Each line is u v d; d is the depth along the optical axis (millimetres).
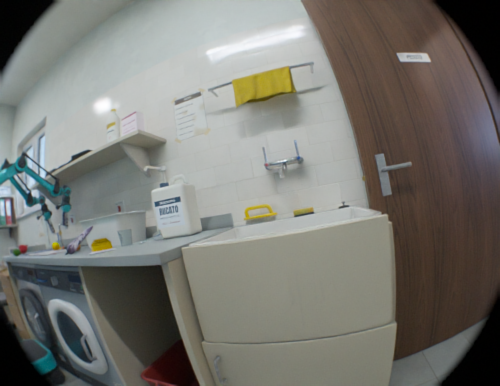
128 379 769
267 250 632
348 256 575
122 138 1144
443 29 807
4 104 1959
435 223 866
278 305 622
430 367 679
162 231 1110
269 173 1215
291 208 1186
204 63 1317
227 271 661
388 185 919
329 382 572
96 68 1604
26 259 900
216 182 1290
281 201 1199
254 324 640
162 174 1177
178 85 1361
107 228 1110
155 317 1124
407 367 777
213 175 1294
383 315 541
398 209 912
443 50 824
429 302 853
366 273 561
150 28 1452
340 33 962
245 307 647
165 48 1401
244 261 648
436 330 827
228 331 661
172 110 1368
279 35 1194
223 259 664
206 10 1324
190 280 692
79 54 1714
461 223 827
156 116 1400
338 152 1124
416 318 865
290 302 614
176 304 649
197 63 1329
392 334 528
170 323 1227
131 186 1446
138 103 1444
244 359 648
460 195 832
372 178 941
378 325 543
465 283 801
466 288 797
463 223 824
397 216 913
